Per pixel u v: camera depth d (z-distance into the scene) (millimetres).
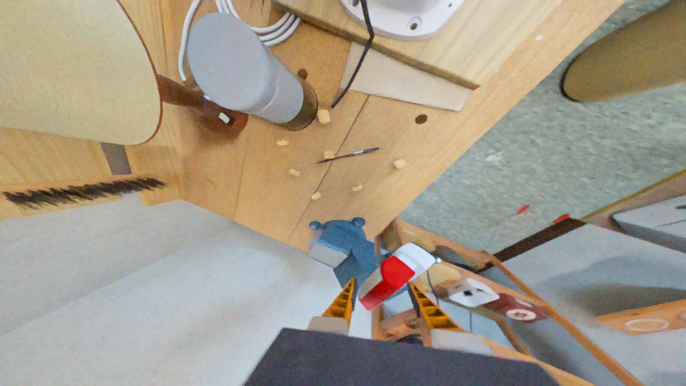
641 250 686
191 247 643
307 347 74
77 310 388
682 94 638
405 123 234
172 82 206
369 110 237
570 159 821
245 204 406
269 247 791
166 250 558
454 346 75
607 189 846
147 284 483
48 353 323
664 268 620
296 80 190
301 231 407
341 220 351
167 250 562
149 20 233
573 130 764
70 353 332
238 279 594
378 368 63
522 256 1046
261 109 174
